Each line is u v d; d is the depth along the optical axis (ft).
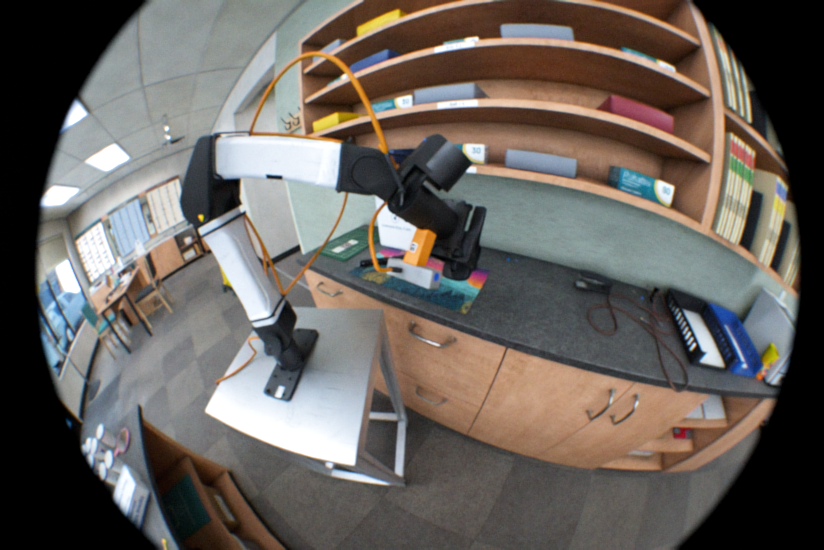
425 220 0.937
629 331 1.262
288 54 2.653
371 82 1.753
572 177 1.167
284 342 1.083
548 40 0.703
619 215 1.651
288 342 1.088
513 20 0.860
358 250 2.832
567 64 0.899
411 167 0.791
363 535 1.429
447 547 1.260
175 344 4.155
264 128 6.567
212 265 9.544
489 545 1.186
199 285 7.580
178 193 8.455
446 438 3.029
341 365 1.337
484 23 0.999
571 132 1.537
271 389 1.076
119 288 2.888
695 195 0.614
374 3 1.019
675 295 1.322
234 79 3.824
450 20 1.013
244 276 0.863
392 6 1.110
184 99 2.931
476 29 1.123
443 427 3.225
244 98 4.267
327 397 1.114
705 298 1.060
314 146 0.667
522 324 1.556
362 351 1.449
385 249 2.816
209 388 3.273
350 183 0.753
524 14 0.732
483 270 2.265
